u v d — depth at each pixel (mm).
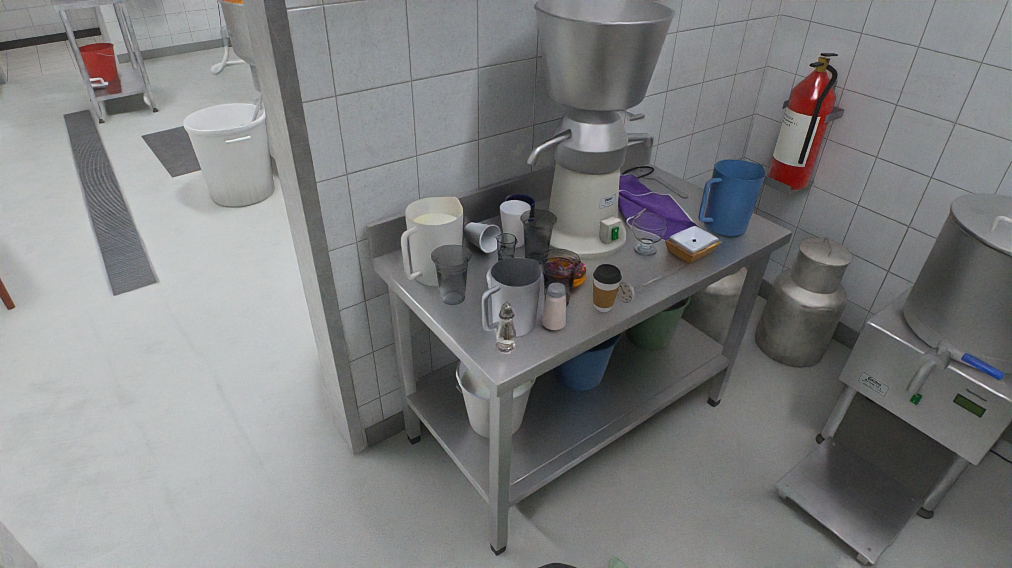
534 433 1776
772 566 1695
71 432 2047
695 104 2196
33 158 3941
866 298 2353
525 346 1331
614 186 1568
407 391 1884
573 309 1442
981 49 1763
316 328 1795
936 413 1668
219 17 6147
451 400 1879
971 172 1901
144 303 2656
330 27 1281
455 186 1710
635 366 2017
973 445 1607
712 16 2012
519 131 1752
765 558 1716
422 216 1516
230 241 3094
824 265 2149
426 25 1413
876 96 2067
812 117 2117
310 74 1306
